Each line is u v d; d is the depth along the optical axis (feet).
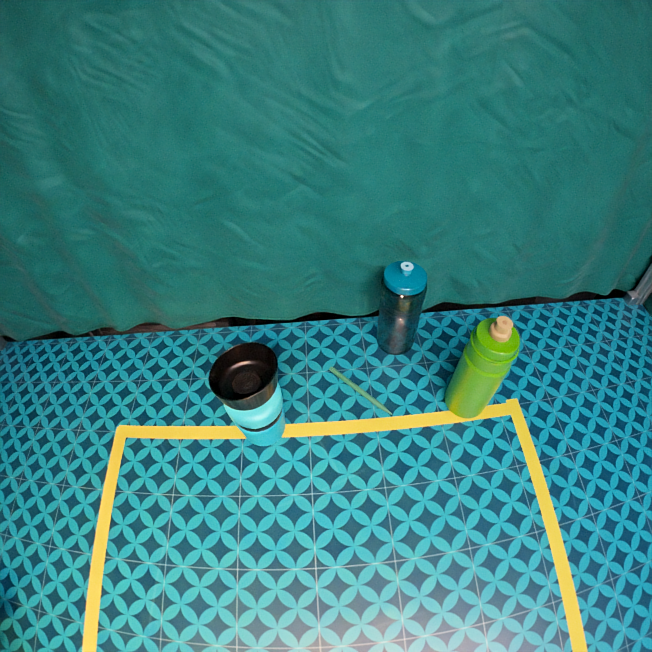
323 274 2.174
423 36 1.186
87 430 1.858
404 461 1.707
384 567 1.366
